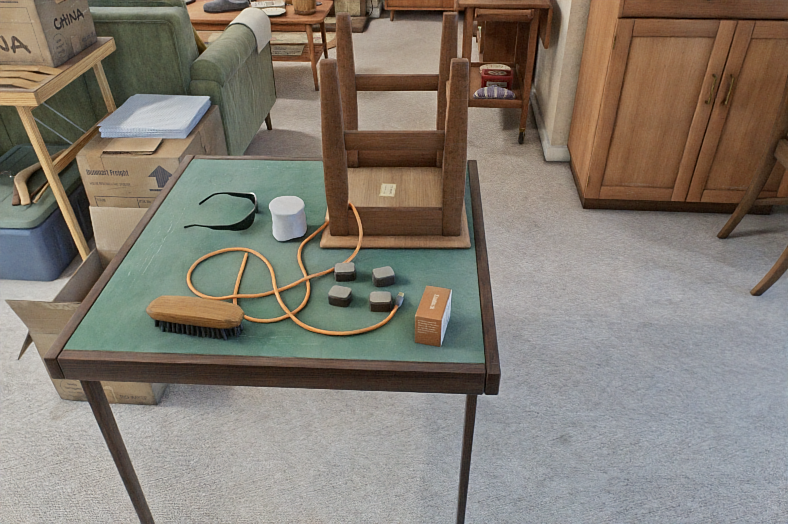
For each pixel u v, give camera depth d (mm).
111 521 1574
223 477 1675
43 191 2313
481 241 1328
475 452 1731
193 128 2274
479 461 1708
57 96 2627
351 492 1635
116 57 2507
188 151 2165
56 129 2715
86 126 2696
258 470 1692
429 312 1055
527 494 1624
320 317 1139
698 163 2524
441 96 1455
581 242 2550
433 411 1850
